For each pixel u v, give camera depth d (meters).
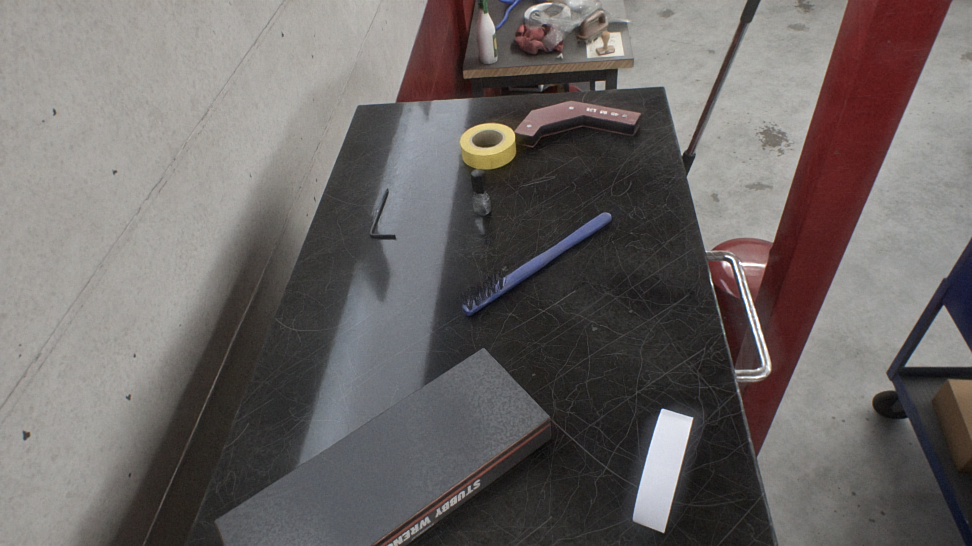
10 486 0.429
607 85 2.261
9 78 0.435
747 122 3.340
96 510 0.507
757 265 2.099
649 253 0.574
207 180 0.676
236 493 0.454
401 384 0.504
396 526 0.393
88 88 0.508
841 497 1.932
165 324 0.600
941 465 1.795
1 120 0.428
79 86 0.498
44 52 0.465
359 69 1.202
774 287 1.080
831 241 0.969
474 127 0.718
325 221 0.661
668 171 0.653
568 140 0.712
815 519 1.896
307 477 0.423
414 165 0.713
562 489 0.428
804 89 3.493
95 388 0.508
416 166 0.711
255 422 0.495
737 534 0.394
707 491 0.416
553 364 0.501
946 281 1.694
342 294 0.583
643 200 0.626
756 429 1.371
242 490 0.455
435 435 0.434
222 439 0.695
